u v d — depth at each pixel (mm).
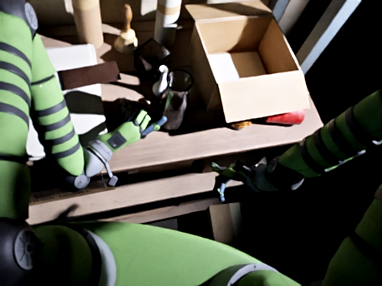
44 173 852
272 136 1017
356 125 550
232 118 879
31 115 676
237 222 1520
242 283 559
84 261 517
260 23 1044
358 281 406
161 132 959
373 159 2090
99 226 631
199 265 630
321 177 1971
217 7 1036
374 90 2108
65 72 948
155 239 637
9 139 447
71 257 483
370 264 402
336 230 1842
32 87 643
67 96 924
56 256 468
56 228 515
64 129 710
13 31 527
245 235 1501
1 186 414
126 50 1051
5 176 421
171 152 937
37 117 675
